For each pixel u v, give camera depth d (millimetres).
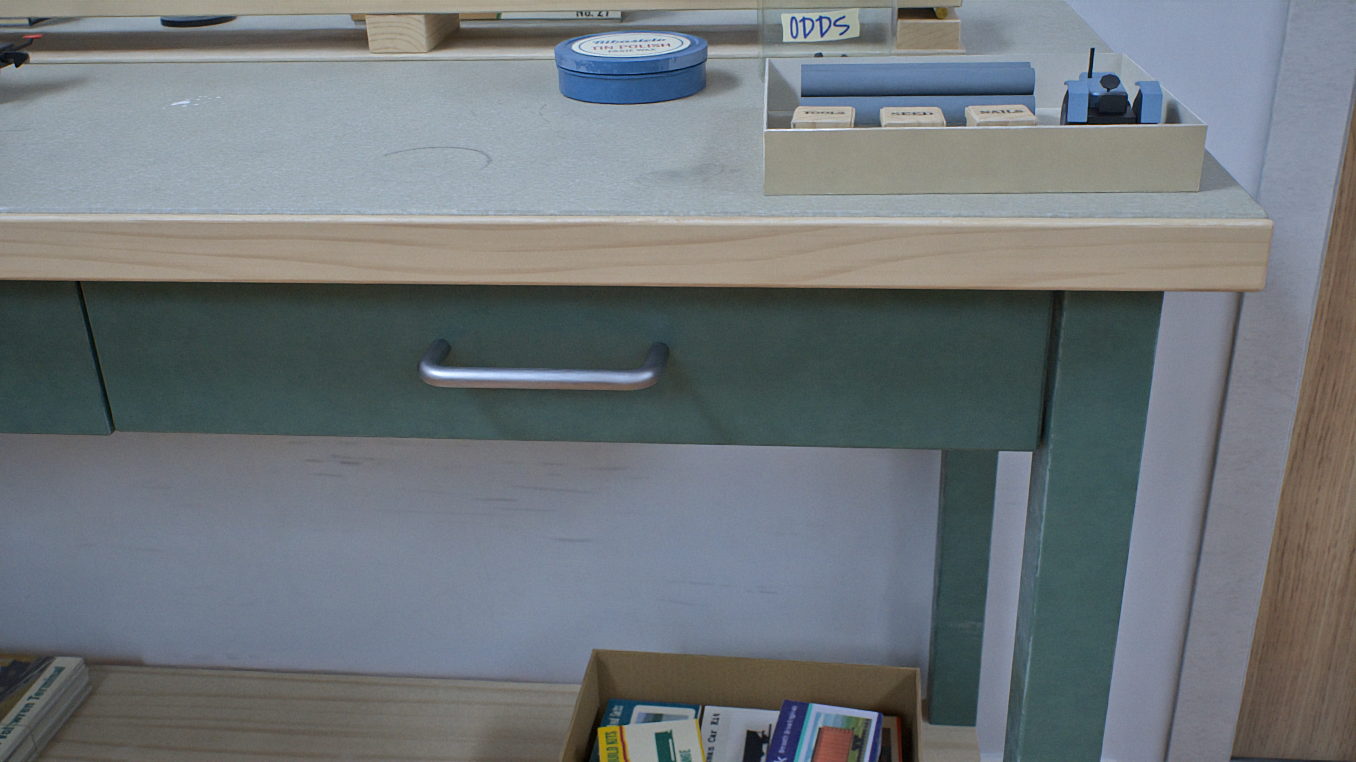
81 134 724
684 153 655
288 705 1322
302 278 598
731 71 821
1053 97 709
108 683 1362
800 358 641
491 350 655
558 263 582
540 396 664
